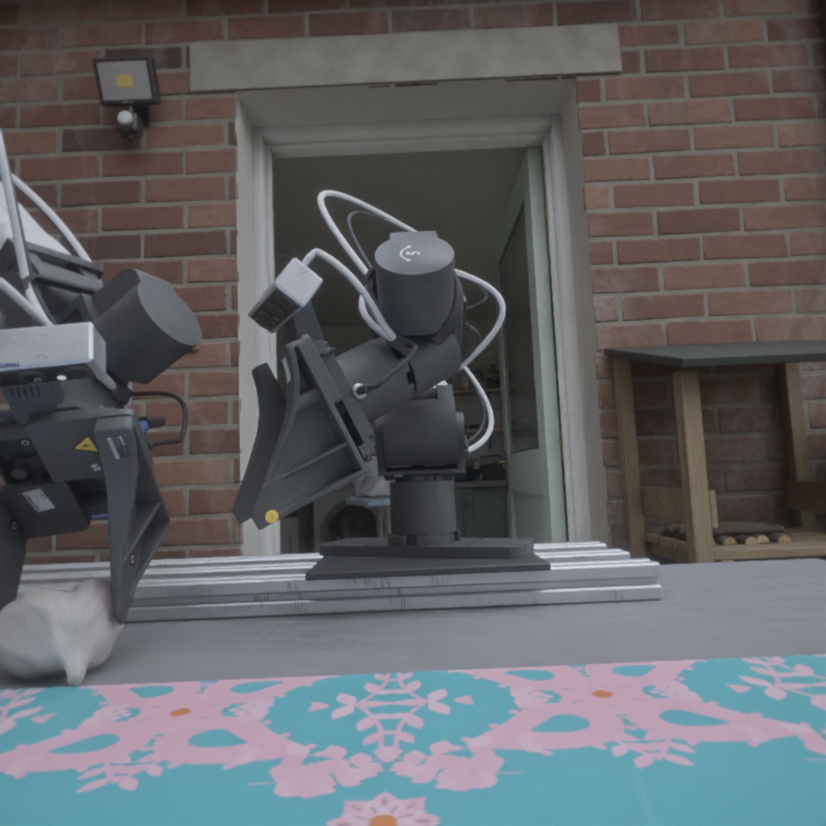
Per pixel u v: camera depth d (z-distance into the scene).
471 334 5.340
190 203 1.621
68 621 0.348
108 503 0.373
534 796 0.203
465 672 0.331
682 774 0.213
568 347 1.740
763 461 1.537
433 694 0.300
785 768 0.214
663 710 0.269
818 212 1.598
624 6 1.659
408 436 0.546
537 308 1.887
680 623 0.426
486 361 5.315
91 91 1.652
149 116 1.640
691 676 0.310
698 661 0.333
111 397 0.437
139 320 0.418
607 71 1.635
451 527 0.570
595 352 1.578
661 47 1.649
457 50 1.645
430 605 0.500
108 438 0.362
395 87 1.659
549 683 0.309
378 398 0.453
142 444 0.382
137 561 0.405
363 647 0.400
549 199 1.835
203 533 1.533
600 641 0.391
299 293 0.413
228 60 1.649
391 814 0.196
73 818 0.201
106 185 1.625
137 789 0.219
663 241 1.593
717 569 0.634
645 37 1.652
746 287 1.582
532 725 0.259
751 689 0.289
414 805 0.200
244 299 1.654
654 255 1.590
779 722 0.252
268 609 0.499
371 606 0.500
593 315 1.582
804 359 1.111
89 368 0.352
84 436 0.373
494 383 5.163
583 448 1.711
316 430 0.417
